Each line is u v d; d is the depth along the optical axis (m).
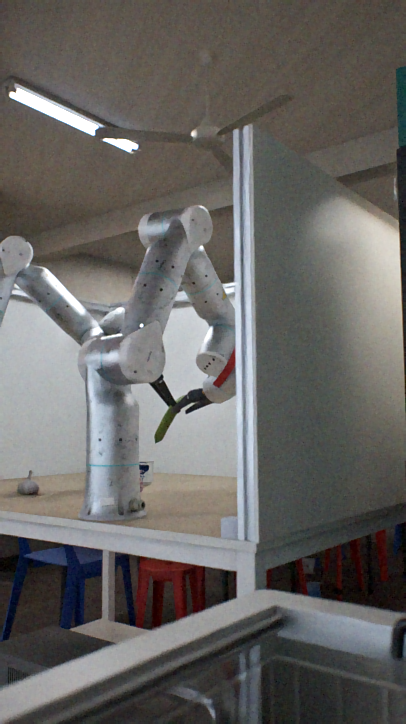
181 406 2.048
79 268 8.499
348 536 1.473
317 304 1.388
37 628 3.496
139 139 3.933
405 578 4.554
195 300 1.798
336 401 1.432
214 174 5.929
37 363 2.710
